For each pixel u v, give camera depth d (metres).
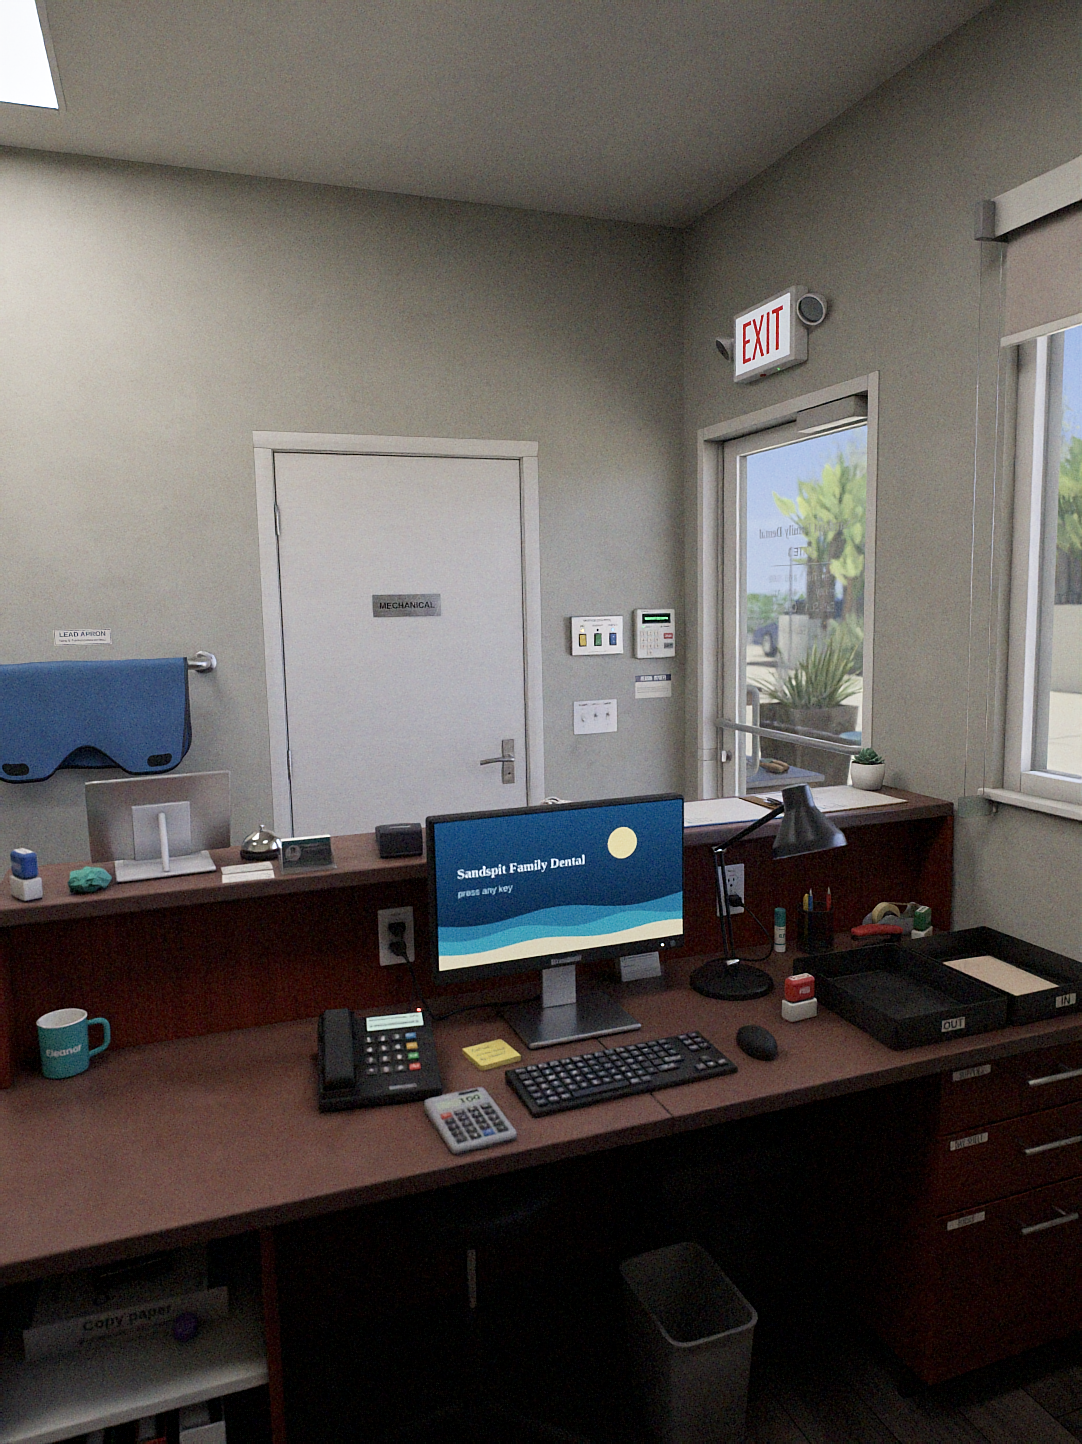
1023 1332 1.896
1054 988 1.850
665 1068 1.656
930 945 2.145
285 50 2.220
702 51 2.259
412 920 1.977
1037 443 2.105
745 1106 1.583
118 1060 1.760
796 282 2.786
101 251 2.753
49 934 1.750
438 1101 1.557
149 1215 1.309
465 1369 1.778
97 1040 1.797
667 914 1.944
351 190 2.967
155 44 2.184
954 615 2.302
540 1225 2.160
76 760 2.817
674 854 1.935
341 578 3.096
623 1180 2.222
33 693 2.713
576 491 3.320
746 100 2.488
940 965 1.972
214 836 1.916
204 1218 1.301
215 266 2.859
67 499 2.790
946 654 2.334
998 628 2.185
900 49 2.264
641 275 3.318
